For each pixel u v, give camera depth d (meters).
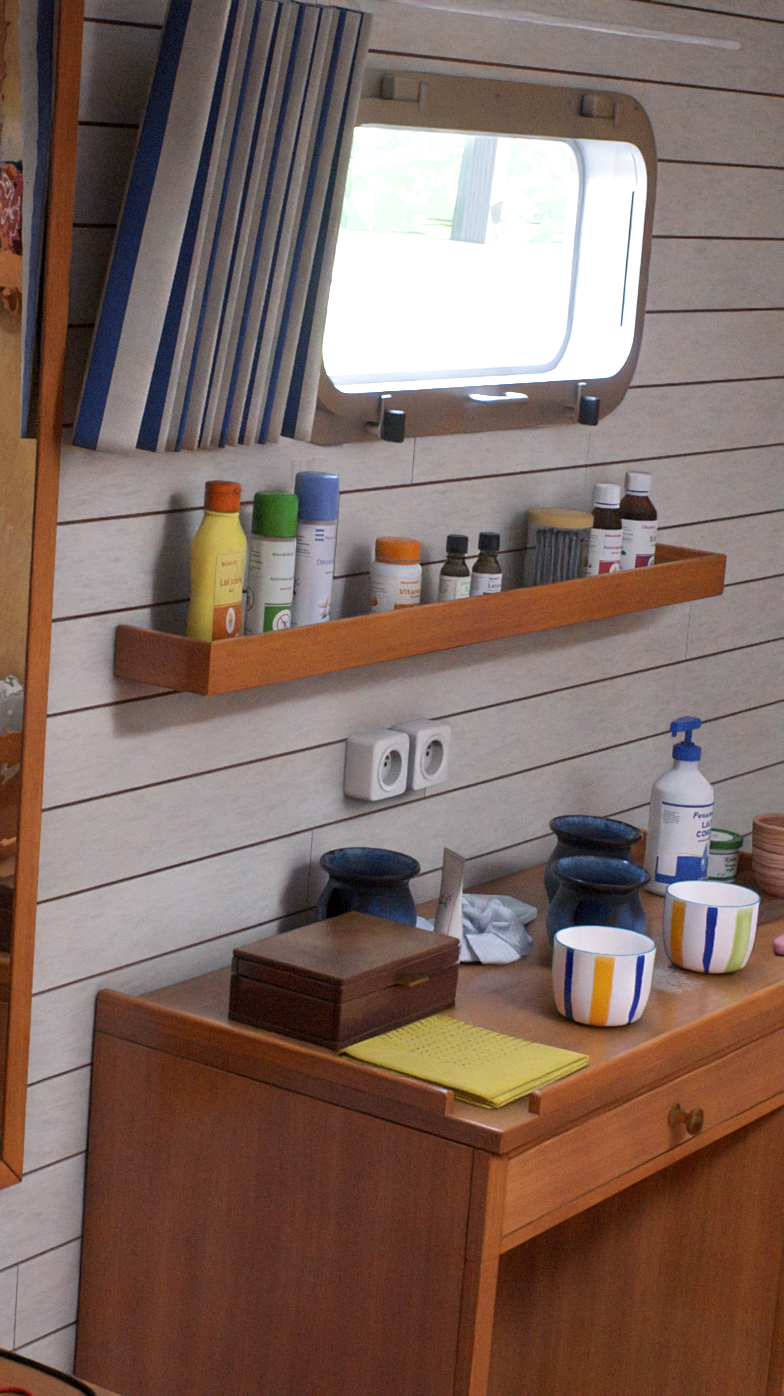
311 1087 2.581
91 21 2.477
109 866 2.700
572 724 3.390
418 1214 2.531
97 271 2.536
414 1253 2.539
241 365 2.604
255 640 2.640
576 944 2.835
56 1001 2.669
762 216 3.564
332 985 2.641
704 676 3.653
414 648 2.867
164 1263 2.707
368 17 2.581
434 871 3.192
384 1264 2.559
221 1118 2.646
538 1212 2.569
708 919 2.953
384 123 2.820
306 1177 2.597
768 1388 3.114
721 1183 3.116
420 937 2.787
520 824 3.330
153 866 2.757
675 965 3.007
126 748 2.690
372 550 2.975
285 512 2.710
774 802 3.892
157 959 2.789
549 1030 2.758
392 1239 2.551
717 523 3.609
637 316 3.303
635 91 3.254
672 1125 2.760
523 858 3.349
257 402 2.625
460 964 2.951
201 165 2.468
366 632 2.790
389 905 2.888
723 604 3.662
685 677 3.610
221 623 2.658
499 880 3.291
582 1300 3.238
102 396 2.476
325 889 2.918
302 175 2.591
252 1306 2.653
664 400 3.438
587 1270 3.229
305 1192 2.600
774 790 3.886
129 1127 2.711
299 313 2.639
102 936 2.710
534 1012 2.810
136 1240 2.724
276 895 2.939
